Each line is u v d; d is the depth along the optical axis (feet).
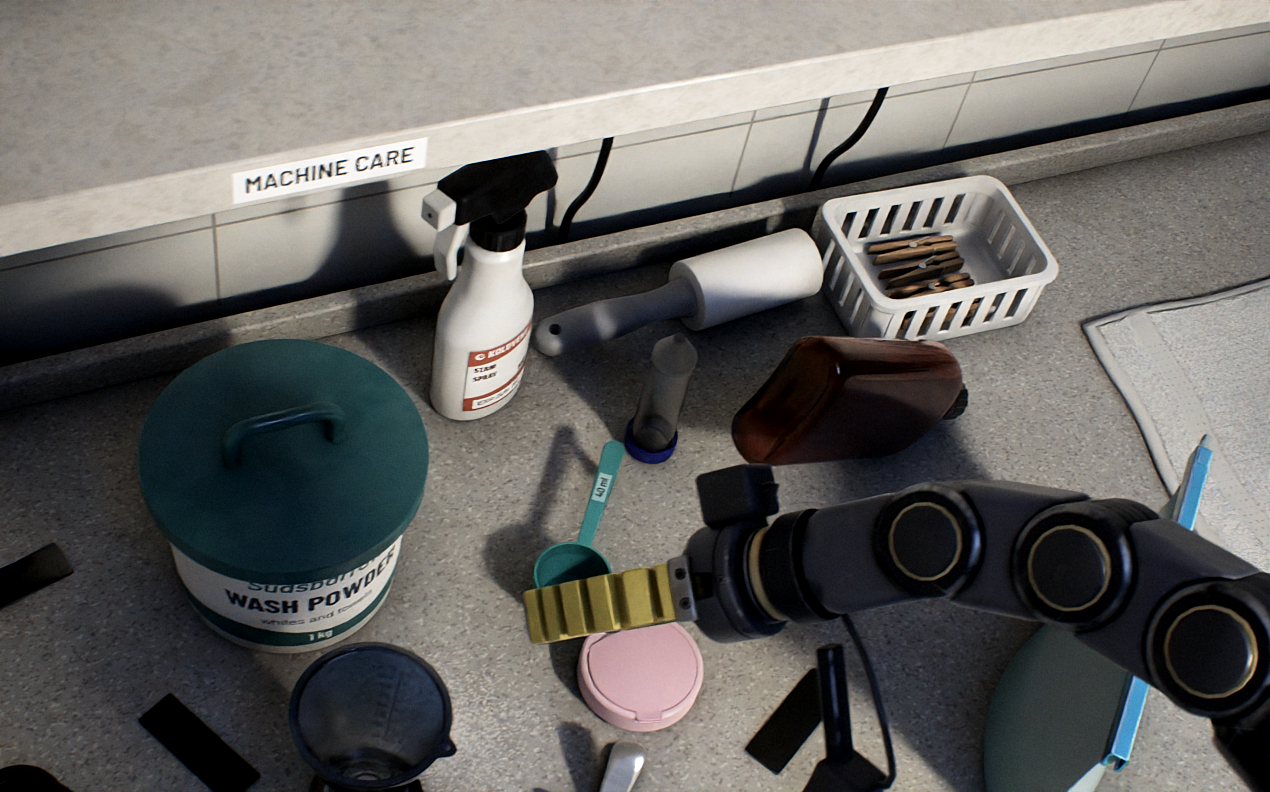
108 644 3.013
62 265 3.254
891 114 4.040
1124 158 4.377
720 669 3.202
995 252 4.014
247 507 2.788
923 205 3.939
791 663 3.237
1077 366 3.879
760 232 3.930
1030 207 4.208
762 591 2.040
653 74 2.077
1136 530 1.738
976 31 2.255
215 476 2.816
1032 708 3.035
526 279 3.688
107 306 3.408
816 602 2.025
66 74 1.907
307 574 2.742
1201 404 3.855
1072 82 4.262
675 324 3.747
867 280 3.663
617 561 3.320
